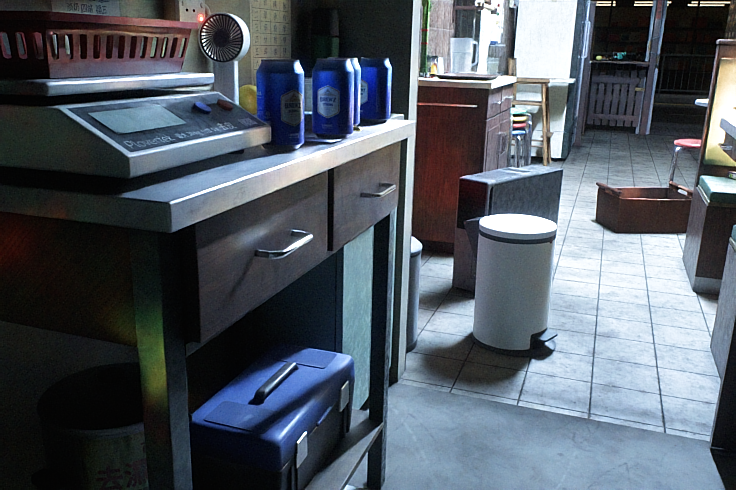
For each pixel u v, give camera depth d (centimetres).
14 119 67.9
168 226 63.1
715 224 286.7
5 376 99.9
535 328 230.3
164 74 85.8
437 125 327.4
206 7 133.7
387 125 128.4
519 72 625.6
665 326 258.1
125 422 90.1
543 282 226.7
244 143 85.1
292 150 95.1
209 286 73.0
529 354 229.5
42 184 68.8
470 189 276.5
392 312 198.7
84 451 89.3
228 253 76.0
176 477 74.6
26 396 104.2
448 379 212.6
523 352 230.2
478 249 233.9
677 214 388.0
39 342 105.4
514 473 166.1
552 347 235.2
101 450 89.4
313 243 98.7
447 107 323.5
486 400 200.4
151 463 74.6
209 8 138.2
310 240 88.9
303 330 163.0
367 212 120.1
